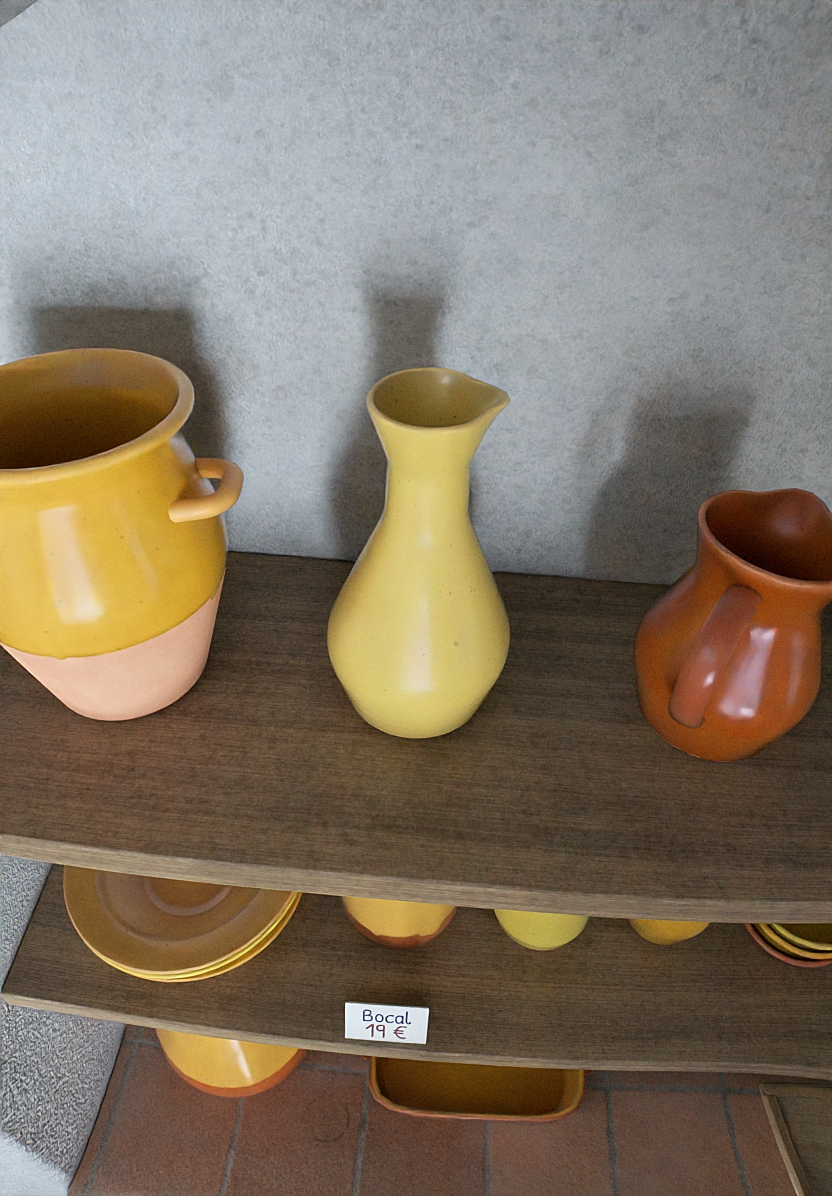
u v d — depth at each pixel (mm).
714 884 438
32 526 383
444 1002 685
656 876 441
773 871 445
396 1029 649
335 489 614
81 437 495
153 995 673
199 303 518
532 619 611
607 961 719
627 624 611
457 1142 891
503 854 449
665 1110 923
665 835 463
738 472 577
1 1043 672
